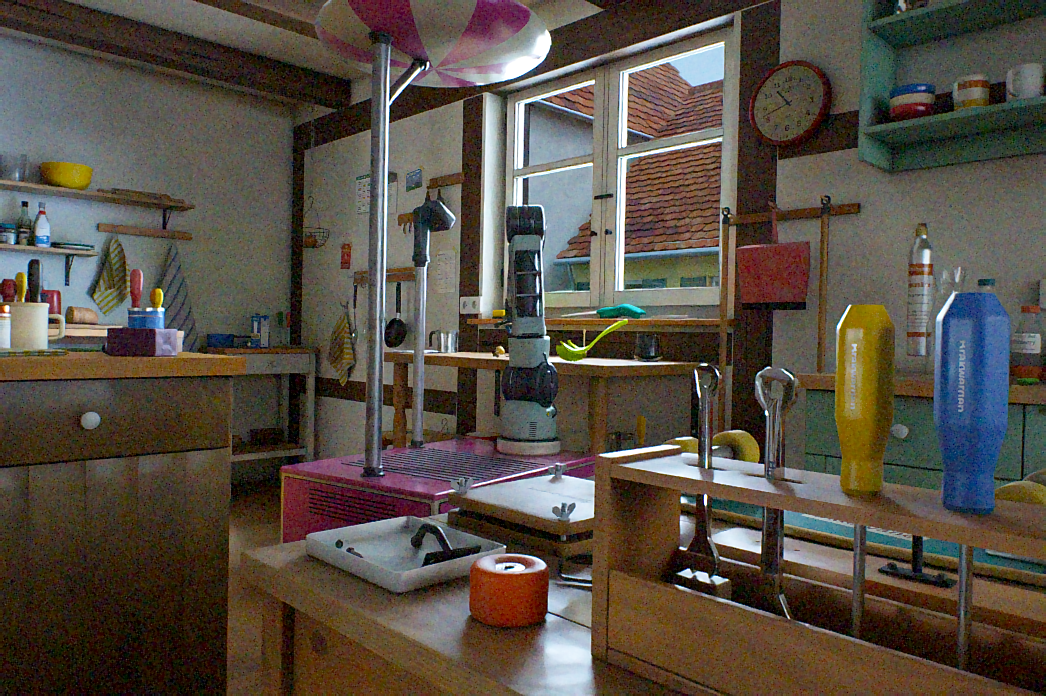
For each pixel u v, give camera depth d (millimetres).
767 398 445
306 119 4829
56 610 1526
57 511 1523
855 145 2348
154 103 4358
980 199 2103
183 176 4478
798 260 2347
